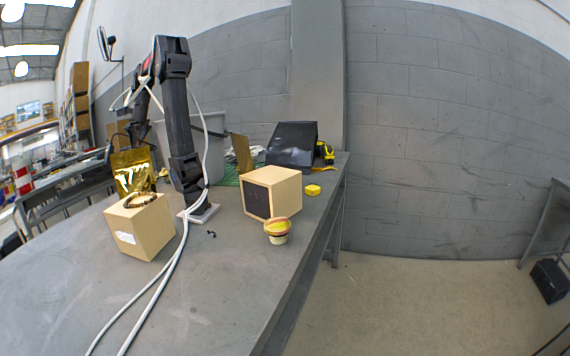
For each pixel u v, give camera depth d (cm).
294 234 39.5
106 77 204.7
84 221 36.1
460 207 111.9
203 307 21.7
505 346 41.5
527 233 91.2
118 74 188.4
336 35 92.2
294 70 106.8
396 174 121.9
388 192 127.6
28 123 423.2
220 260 31.5
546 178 73.9
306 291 47.1
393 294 107.0
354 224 143.7
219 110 149.4
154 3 132.3
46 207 97.1
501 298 73.9
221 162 67.4
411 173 118.2
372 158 124.1
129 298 19.5
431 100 99.2
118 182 39.9
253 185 42.2
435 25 80.4
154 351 13.3
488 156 94.3
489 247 109.6
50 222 135.2
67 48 317.5
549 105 58.2
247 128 146.4
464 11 67.5
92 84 235.7
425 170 114.2
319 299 109.8
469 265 114.3
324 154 87.3
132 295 20.3
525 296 63.1
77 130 209.2
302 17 93.5
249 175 44.3
